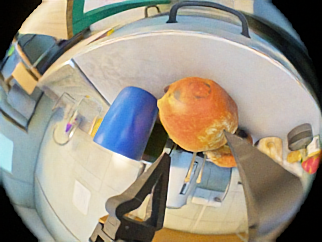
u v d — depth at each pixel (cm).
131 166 56.5
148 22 14.3
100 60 11.0
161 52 8.2
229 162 14.0
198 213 38.1
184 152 29.0
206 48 6.3
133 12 50.4
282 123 7.3
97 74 14.1
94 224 39.8
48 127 95.8
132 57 9.7
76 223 38.4
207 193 40.9
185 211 40.2
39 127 82.9
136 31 7.3
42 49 48.7
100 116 42.5
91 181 55.1
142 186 6.8
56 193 52.1
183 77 10.2
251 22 23.6
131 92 13.7
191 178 27.1
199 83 8.2
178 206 24.7
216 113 7.6
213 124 8.0
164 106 10.1
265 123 9.7
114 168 57.4
